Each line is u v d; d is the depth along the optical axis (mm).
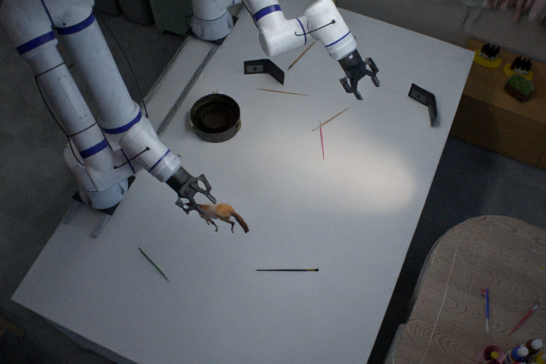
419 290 2263
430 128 2468
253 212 2274
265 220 2257
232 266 2164
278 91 2556
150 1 3570
